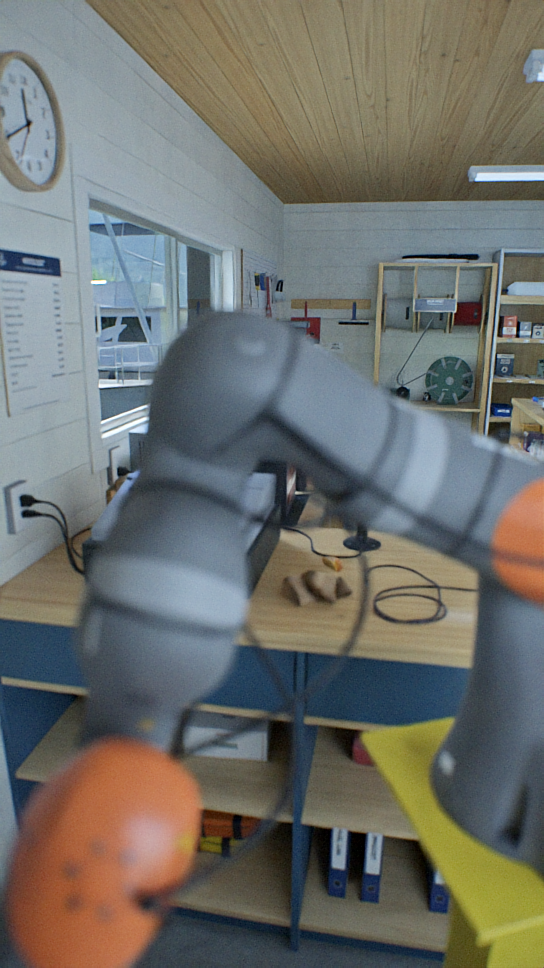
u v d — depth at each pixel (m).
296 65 2.154
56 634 1.385
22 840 0.418
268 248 4.402
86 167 1.736
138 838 0.403
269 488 1.625
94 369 1.868
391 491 0.575
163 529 0.482
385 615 1.324
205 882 1.604
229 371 0.491
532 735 0.672
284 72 2.219
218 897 1.561
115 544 0.488
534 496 0.575
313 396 0.513
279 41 1.958
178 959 1.494
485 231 4.699
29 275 1.504
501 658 0.707
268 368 0.496
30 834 0.412
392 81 2.293
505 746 0.692
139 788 0.417
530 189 4.198
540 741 0.668
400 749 0.866
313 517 2.075
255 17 1.793
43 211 1.558
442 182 4.048
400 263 4.488
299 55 2.067
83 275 1.764
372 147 3.226
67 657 1.397
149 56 2.074
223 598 0.482
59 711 1.742
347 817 1.401
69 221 1.693
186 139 2.576
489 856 0.687
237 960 1.494
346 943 1.529
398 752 0.860
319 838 1.749
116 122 1.927
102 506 2.003
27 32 1.431
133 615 0.449
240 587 0.503
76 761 0.433
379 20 1.803
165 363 0.527
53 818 0.405
